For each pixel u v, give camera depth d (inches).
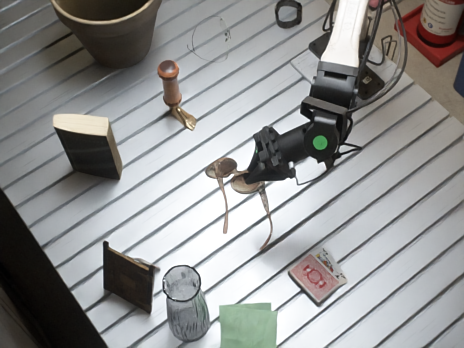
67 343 82.28
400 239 55.99
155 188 58.68
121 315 53.28
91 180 59.18
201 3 68.88
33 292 85.48
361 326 52.53
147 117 62.27
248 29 67.11
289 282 54.35
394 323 52.60
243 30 67.06
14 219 90.46
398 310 53.09
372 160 59.66
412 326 52.46
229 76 64.96
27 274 86.66
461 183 58.41
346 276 54.16
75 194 58.54
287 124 61.63
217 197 58.16
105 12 66.27
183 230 56.72
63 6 61.12
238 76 64.34
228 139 60.97
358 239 56.05
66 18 57.44
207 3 68.86
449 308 53.10
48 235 56.71
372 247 55.69
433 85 99.84
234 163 49.70
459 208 57.31
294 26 67.20
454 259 55.06
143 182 59.43
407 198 57.80
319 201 57.80
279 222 56.92
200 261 55.41
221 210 57.55
